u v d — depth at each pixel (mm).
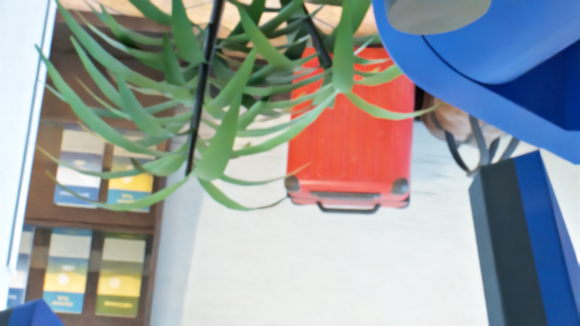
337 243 3663
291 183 3384
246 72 661
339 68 695
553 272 127
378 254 3675
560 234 134
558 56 511
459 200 3778
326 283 3617
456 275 3697
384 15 470
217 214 3626
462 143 3669
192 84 719
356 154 3407
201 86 701
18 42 850
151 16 692
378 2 474
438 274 3688
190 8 3455
